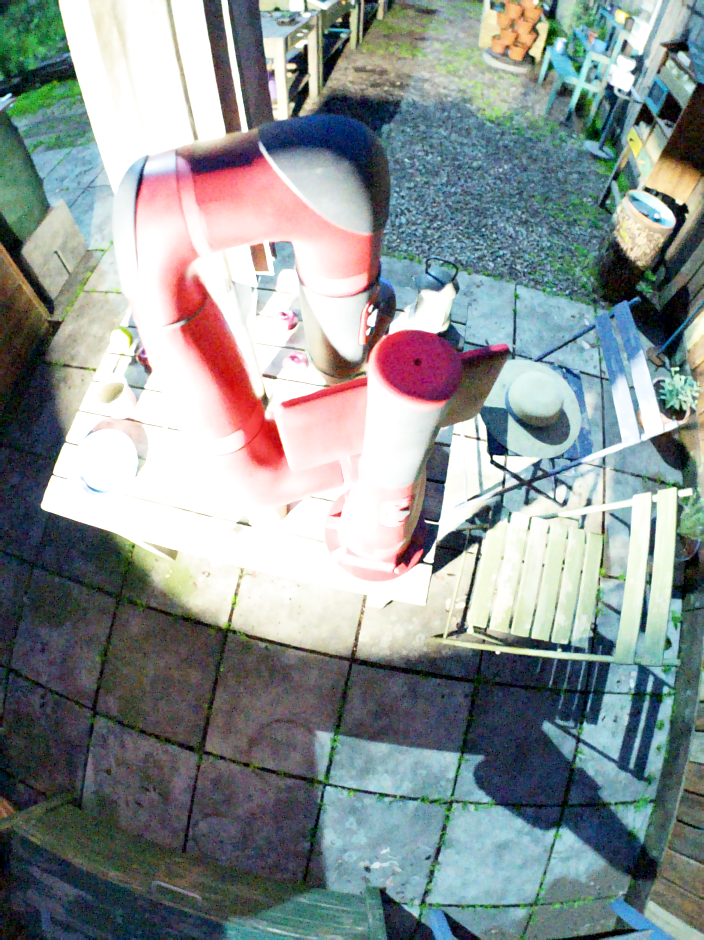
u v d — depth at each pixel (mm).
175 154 286
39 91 3317
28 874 794
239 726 1447
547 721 1489
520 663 1566
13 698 1387
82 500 943
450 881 1255
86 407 1044
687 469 1834
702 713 1312
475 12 4417
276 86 2248
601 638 1602
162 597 1591
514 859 1286
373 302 510
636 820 1325
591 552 1260
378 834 1326
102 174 2498
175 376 434
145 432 1027
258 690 1498
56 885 799
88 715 1402
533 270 2237
